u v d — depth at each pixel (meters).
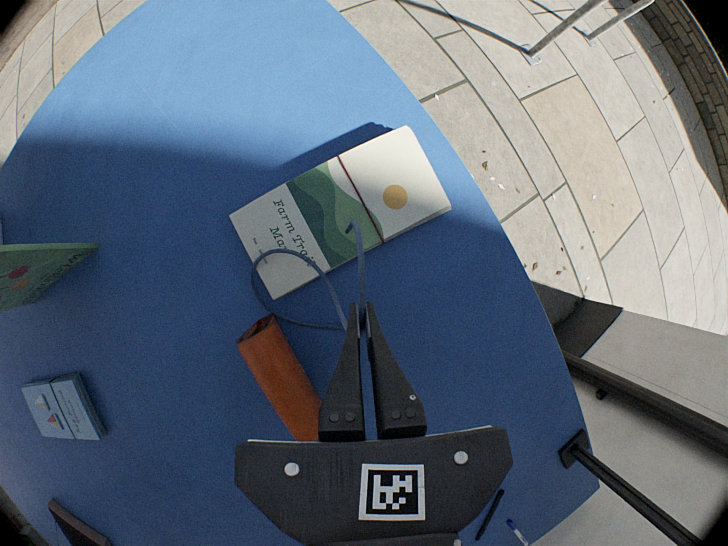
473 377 0.370
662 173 1.356
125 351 0.321
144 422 0.330
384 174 0.319
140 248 0.314
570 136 1.248
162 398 0.331
